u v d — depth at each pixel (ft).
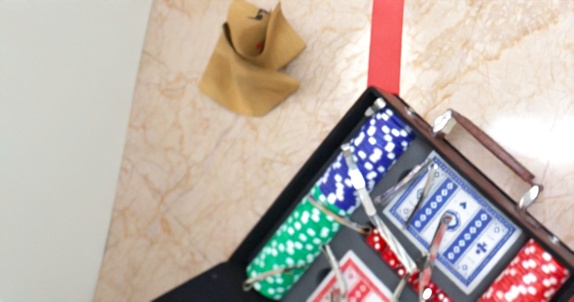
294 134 1.410
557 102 1.333
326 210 1.157
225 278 1.121
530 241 1.125
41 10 1.250
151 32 1.613
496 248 1.148
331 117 1.410
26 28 1.211
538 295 1.057
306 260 1.176
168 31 1.601
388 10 1.488
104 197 1.394
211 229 1.353
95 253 1.349
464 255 1.153
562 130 1.308
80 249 1.308
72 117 1.316
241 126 1.443
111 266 1.360
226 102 1.426
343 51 1.469
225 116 1.462
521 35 1.405
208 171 1.413
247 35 1.268
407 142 1.247
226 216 1.359
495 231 1.161
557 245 1.143
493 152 1.197
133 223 1.394
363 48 1.463
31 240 1.196
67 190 1.286
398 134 1.222
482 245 1.154
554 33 1.393
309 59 1.478
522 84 1.362
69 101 1.311
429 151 1.245
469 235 1.166
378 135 1.213
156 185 1.424
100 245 1.366
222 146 1.432
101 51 1.426
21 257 1.175
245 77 1.302
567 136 1.302
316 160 1.224
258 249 1.223
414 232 1.185
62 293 1.258
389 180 1.236
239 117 1.454
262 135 1.424
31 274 1.194
